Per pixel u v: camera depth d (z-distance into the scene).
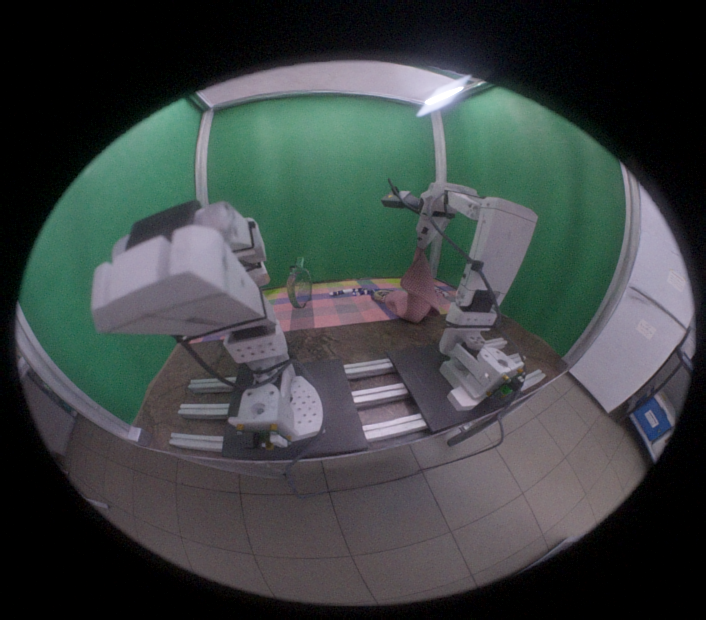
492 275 0.153
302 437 0.164
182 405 0.190
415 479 0.563
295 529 0.333
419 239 0.306
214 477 0.496
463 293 0.181
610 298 0.137
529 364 0.276
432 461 0.635
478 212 0.123
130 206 0.120
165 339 0.308
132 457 0.388
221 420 0.198
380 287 0.620
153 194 0.161
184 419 0.187
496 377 0.151
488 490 0.435
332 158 0.367
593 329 0.185
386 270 0.722
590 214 0.111
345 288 0.615
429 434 0.189
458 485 0.499
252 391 0.142
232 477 0.523
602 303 0.155
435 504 0.434
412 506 0.442
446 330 0.235
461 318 0.193
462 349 0.205
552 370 0.252
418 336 0.368
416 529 0.329
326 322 0.420
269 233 0.525
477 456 0.614
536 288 0.330
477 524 0.281
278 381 0.165
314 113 0.192
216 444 0.150
